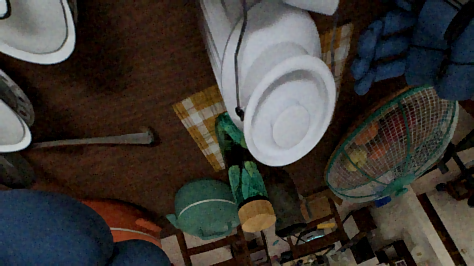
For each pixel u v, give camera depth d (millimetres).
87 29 204
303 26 153
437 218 3381
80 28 202
